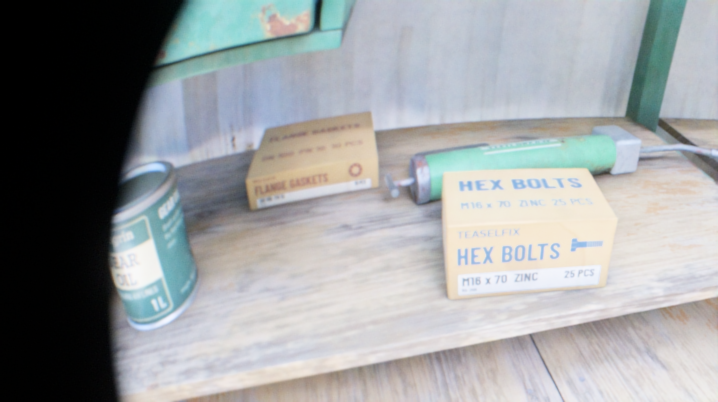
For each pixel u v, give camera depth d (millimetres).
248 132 625
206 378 290
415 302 444
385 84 751
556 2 833
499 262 461
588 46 902
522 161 629
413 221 544
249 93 589
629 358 795
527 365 729
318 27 230
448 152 578
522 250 464
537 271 486
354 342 383
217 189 486
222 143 598
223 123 581
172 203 288
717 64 1080
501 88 890
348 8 263
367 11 651
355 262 462
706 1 973
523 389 692
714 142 975
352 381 606
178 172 488
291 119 648
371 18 664
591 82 953
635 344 824
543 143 655
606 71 956
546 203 482
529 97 934
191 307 333
